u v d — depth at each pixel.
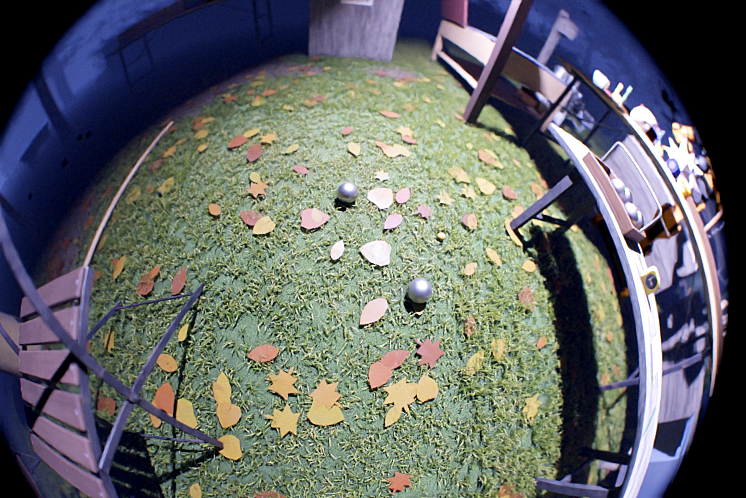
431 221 0.789
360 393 0.589
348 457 0.511
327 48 1.299
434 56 1.596
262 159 0.850
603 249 0.932
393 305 0.682
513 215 0.846
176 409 0.493
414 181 0.866
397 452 0.530
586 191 1.107
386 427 0.559
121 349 0.527
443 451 0.527
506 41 0.519
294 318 0.645
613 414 0.540
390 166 0.869
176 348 0.574
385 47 1.288
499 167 0.948
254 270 0.683
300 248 0.720
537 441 0.528
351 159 0.862
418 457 0.530
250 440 0.512
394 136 0.950
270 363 0.583
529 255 0.806
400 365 0.623
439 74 1.463
